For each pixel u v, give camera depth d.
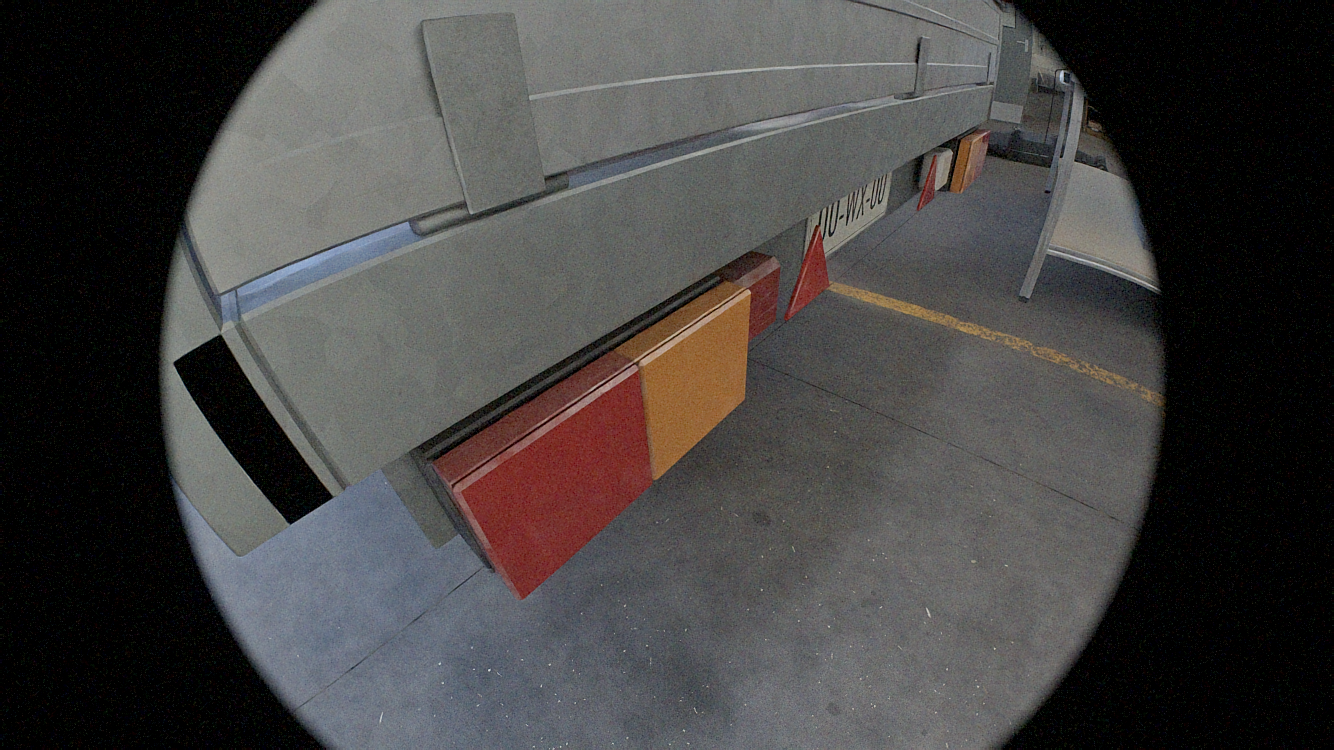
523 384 0.263
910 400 1.038
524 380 0.237
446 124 0.159
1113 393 0.986
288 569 0.762
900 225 1.994
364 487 0.931
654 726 0.555
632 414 0.288
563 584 0.734
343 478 0.181
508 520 0.237
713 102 0.266
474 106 0.163
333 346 0.160
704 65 0.253
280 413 0.152
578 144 0.209
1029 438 0.904
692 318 0.316
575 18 0.184
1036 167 2.985
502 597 0.719
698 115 0.261
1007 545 0.713
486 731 0.553
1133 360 1.083
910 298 1.435
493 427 0.237
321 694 0.577
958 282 1.510
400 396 0.188
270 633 0.651
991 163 3.044
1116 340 1.167
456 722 0.562
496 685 0.605
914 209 2.178
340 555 0.790
